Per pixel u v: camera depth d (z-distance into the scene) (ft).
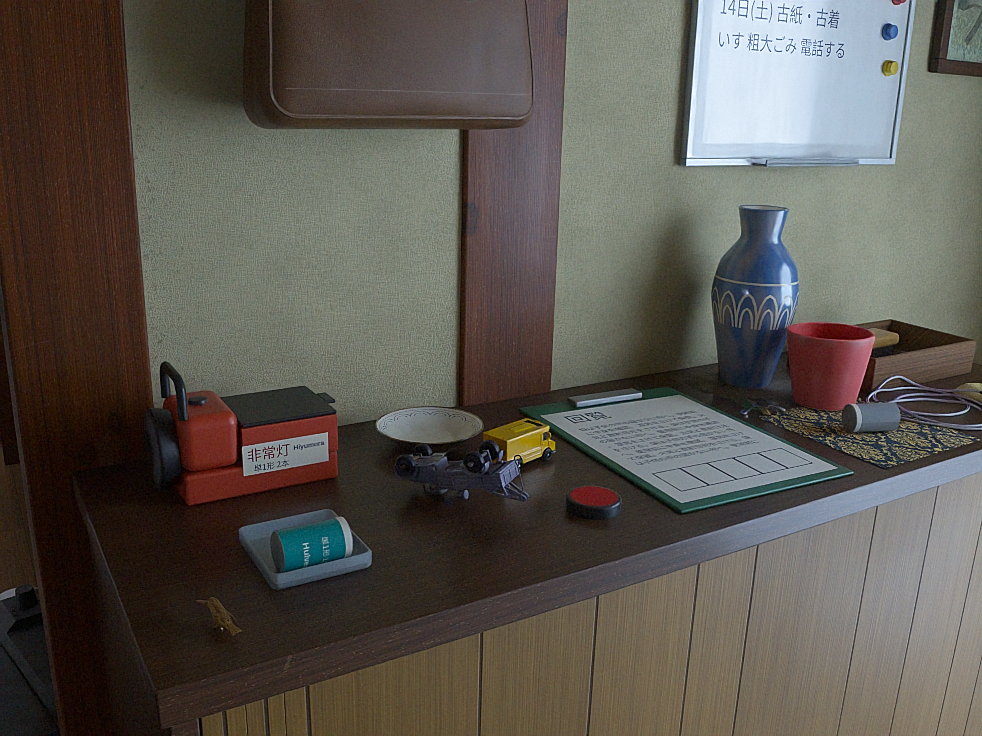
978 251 5.380
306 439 2.868
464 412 3.410
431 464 2.803
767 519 2.783
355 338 3.392
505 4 2.970
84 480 2.888
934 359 4.178
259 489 2.829
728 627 2.911
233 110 2.947
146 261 2.929
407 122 2.903
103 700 3.213
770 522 2.794
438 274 3.505
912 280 5.103
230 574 2.349
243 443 2.762
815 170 4.450
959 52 4.772
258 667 1.982
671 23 3.767
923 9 4.567
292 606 2.210
